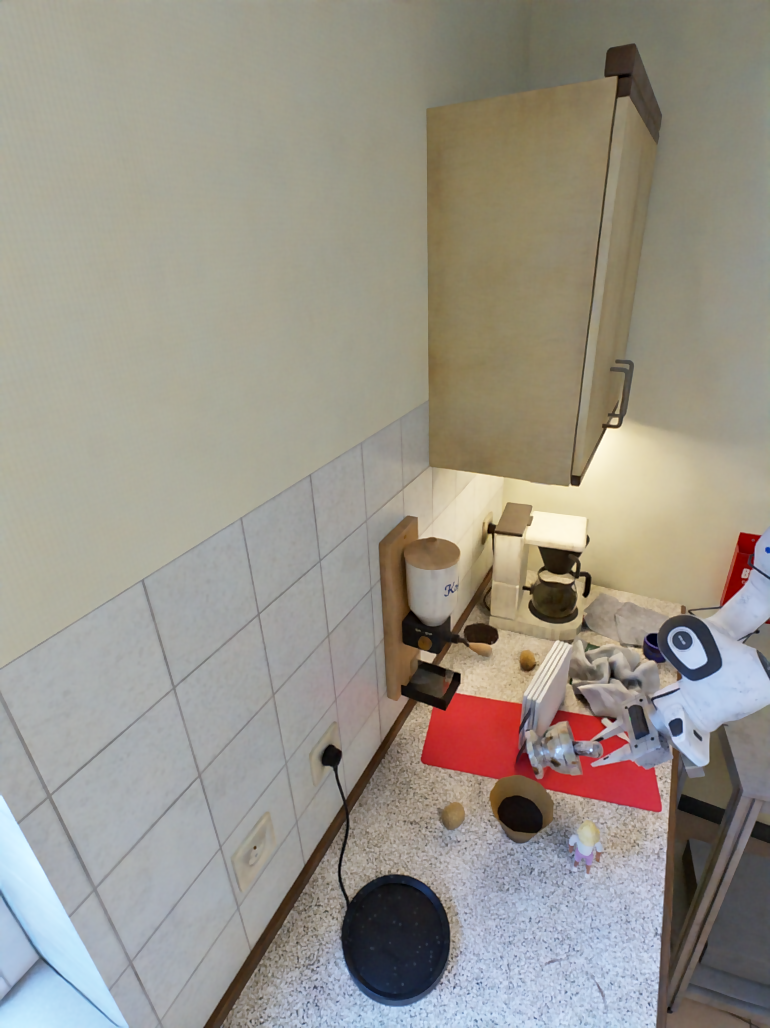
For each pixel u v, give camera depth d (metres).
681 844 1.737
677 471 1.526
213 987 0.792
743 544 1.519
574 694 1.354
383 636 1.126
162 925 0.668
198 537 0.609
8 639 0.440
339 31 0.672
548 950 0.872
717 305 1.325
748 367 1.347
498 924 0.908
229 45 0.531
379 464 0.974
